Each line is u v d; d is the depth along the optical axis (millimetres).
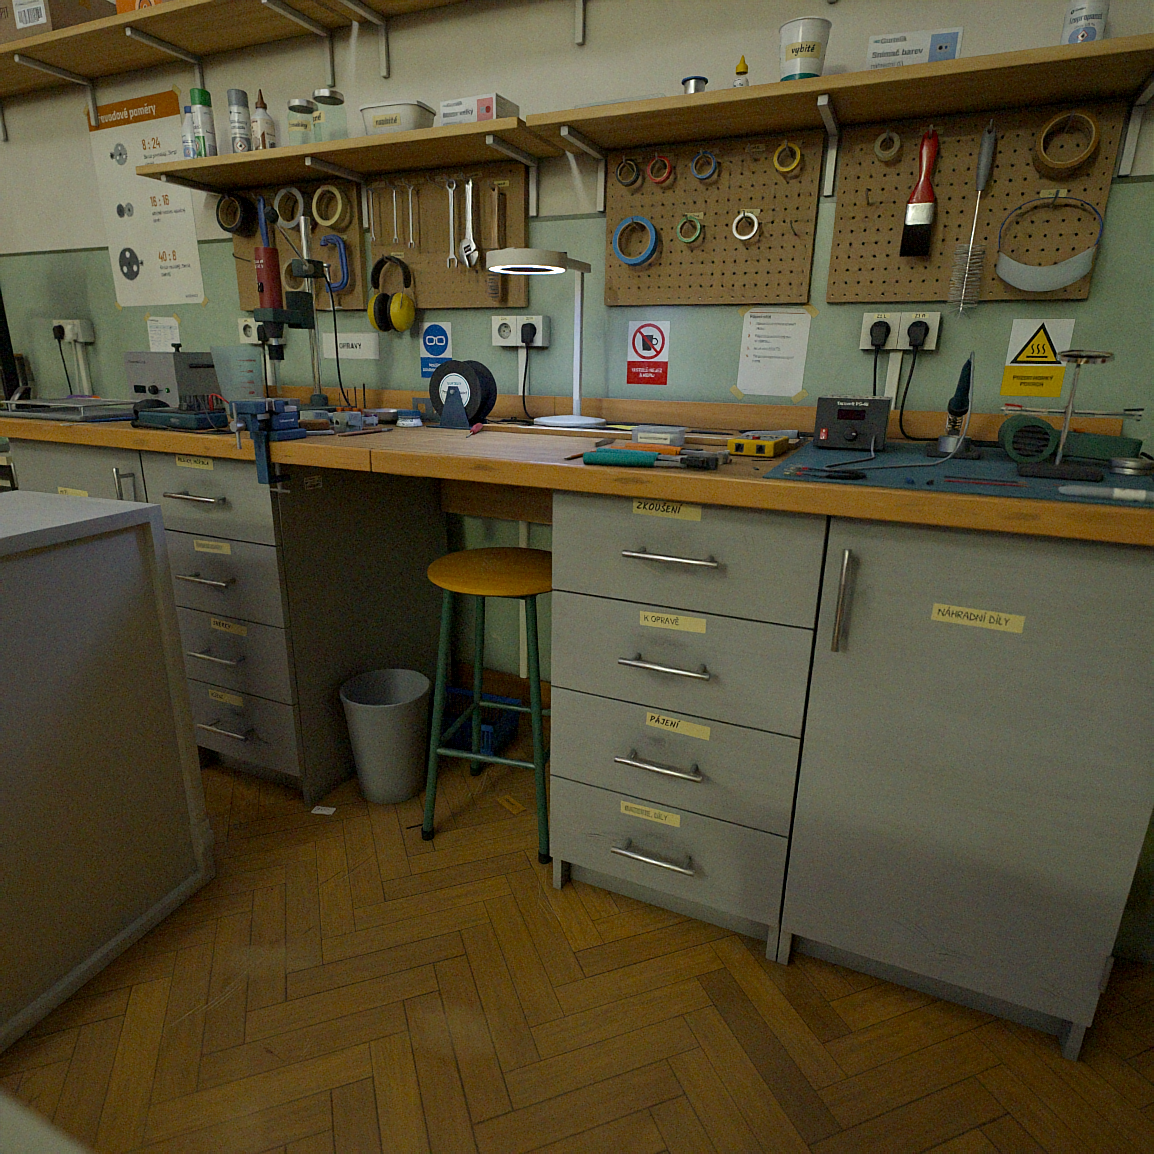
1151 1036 1158
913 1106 1043
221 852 1549
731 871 1257
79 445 1689
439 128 1610
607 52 1650
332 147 1733
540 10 1686
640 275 1724
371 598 1813
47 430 1612
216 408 2111
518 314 1902
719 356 1720
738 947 1320
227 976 1241
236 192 2175
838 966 1282
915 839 1108
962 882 1095
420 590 2000
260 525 1513
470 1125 1007
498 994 1215
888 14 1422
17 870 1109
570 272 1816
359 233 2014
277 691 1624
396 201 1938
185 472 1565
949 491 922
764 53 1524
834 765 1131
